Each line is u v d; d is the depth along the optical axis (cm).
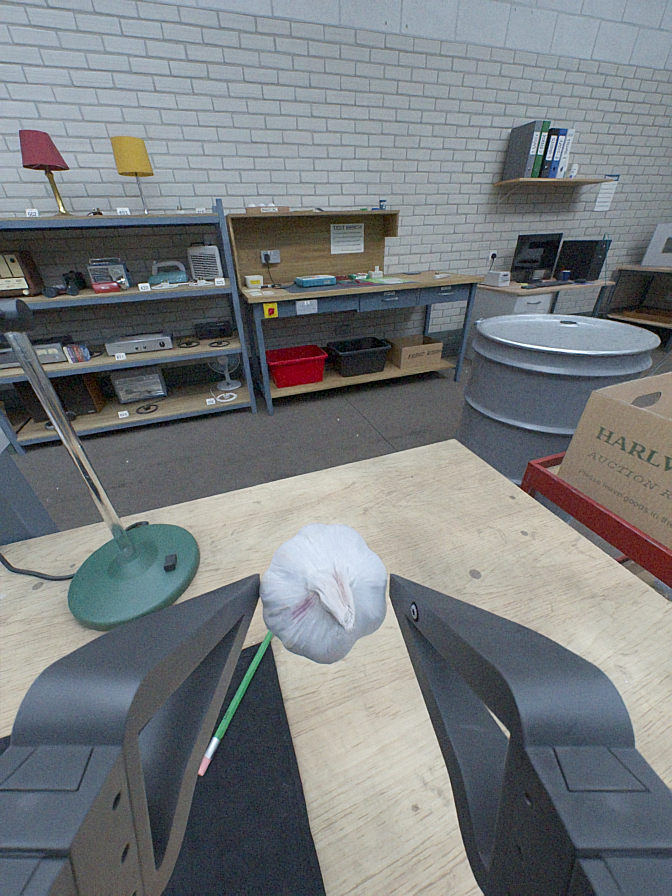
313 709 31.1
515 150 281.1
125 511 179.1
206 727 8.8
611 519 56.9
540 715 5.7
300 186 255.0
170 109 212.6
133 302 256.2
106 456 226.4
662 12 278.4
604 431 57.7
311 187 257.7
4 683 33.9
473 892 22.2
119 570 41.0
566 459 65.3
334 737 29.3
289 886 22.4
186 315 272.5
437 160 277.4
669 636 35.4
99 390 263.9
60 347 219.7
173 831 7.3
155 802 7.5
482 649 7.1
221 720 30.2
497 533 48.2
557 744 5.6
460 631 8.0
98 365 220.4
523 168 277.7
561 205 333.8
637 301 435.9
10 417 256.4
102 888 5.1
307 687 32.6
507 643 7.3
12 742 5.6
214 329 260.8
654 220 380.8
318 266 285.0
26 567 46.1
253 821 24.9
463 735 8.4
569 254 339.0
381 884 22.6
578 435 62.1
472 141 278.9
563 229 348.0
